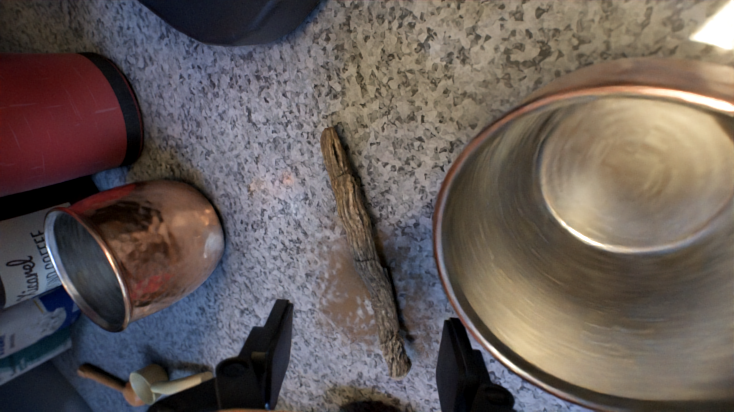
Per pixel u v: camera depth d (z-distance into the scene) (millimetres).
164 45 313
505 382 255
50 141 306
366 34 226
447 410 168
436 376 196
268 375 157
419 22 210
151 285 295
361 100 241
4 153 288
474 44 200
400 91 227
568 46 181
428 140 228
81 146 324
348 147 257
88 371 622
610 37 172
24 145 295
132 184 319
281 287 337
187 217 317
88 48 364
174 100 328
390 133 239
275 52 262
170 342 473
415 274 263
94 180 438
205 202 339
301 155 279
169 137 347
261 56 269
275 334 165
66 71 321
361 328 305
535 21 184
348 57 237
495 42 195
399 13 213
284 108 273
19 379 706
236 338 398
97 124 328
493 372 257
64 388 717
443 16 203
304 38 248
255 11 209
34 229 390
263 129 289
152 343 499
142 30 320
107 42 347
